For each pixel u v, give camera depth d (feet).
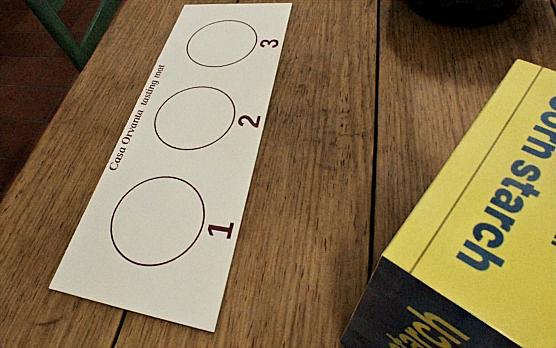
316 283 0.924
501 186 0.410
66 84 5.622
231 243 1.020
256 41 1.485
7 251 1.153
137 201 1.159
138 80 1.498
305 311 0.891
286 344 0.858
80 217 1.173
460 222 0.397
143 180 1.201
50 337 0.972
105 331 0.954
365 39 1.385
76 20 6.634
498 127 0.452
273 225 1.035
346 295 0.894
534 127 0.443
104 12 2.806
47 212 1.210
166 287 0.984
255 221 1.052
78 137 1.380
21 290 1.067
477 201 0.406
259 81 1.354
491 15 1.244
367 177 1.062
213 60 1.469
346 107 1.220
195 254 1.022
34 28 6.770
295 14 1.549
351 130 1.164
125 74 1.537
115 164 1.262
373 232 0.972
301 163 1.131
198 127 1.284
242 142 1.211
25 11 7.217
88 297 1.009
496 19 1.268
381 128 1.146
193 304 0.945
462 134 1.079
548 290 0.344
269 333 0.879
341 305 0.883
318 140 1.167
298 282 0.934
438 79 1.211
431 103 1.162
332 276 0.926
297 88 1.309
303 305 0.900
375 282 0.455
